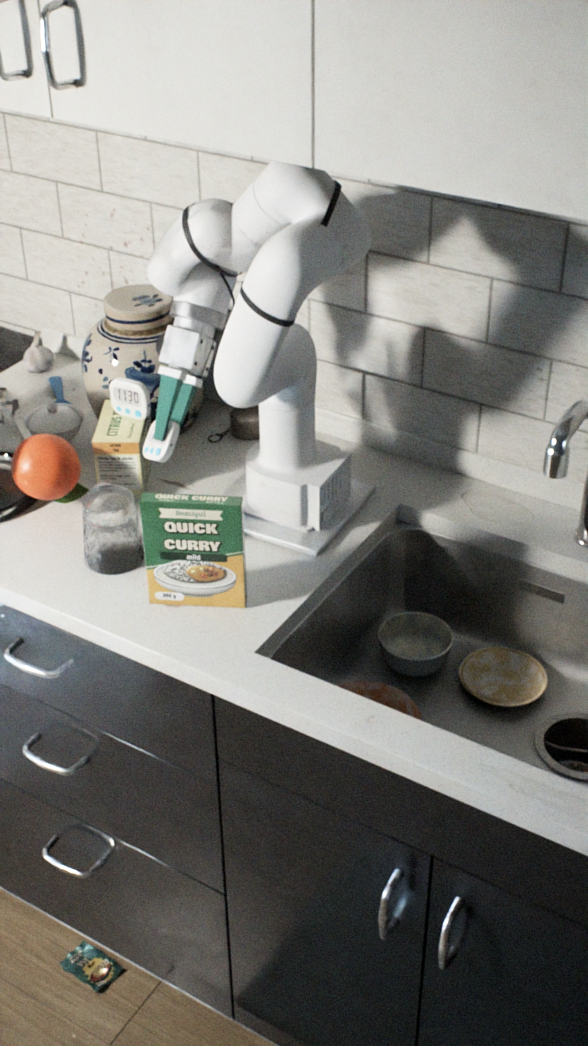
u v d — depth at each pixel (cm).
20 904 225.5
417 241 171.1
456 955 152.2
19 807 196.7
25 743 180.0
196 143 143.5
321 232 144.2
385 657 175.6
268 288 143.7
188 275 162.8
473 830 139.8
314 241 142.9
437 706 172.7
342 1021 176.1
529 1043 154.4
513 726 169.3
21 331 225.6
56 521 176.8
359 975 167.7
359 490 181.5
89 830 188.1
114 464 178.2
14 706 181.5
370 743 138.9
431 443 186.7
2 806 199.8
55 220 206.8
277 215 150.9
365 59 126.6
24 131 200.5
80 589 163.2
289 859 162.7
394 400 187.2
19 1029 204.3
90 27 143.3
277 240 142.3
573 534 172.9
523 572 174.2
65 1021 205.5
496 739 167.2
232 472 187.8
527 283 165.2
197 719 158.0
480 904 145.8
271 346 149.1
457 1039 162.6
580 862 132.9
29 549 171.0
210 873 175.3
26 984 211.4
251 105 136.8
